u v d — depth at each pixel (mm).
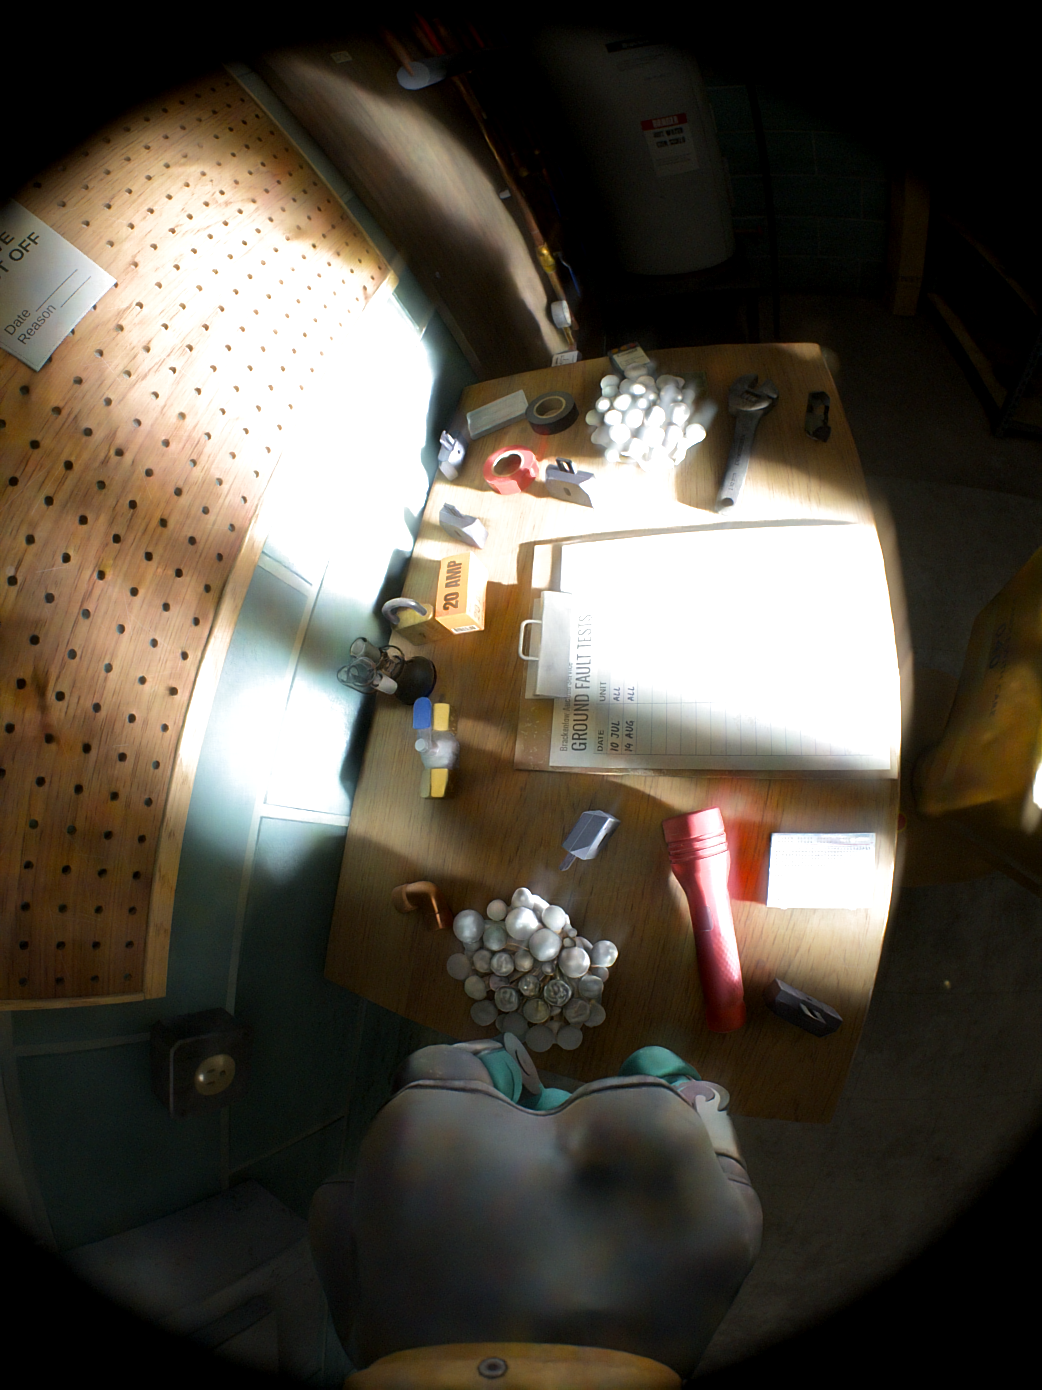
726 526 376
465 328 554
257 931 366
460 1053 93
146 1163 221
